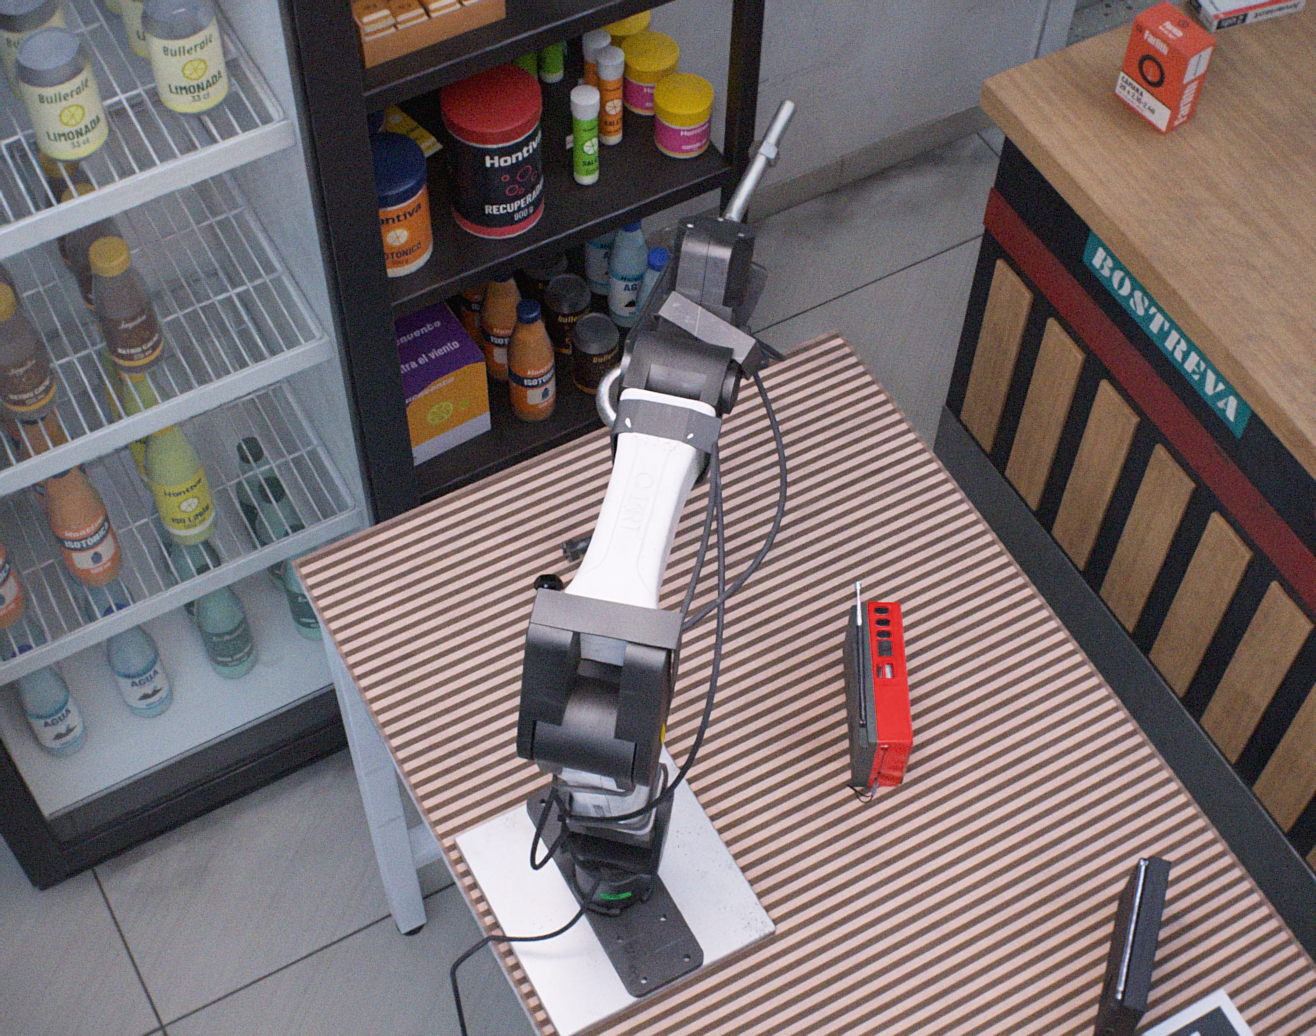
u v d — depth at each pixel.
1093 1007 1.585
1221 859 1.661
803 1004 1.583
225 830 2.556
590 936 1.599
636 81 2.467
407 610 1.783
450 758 1.700
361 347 1.932
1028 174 2.111
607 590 1.245
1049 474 2.345
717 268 1.365
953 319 3.071
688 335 1.387
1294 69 2.081
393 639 1.766
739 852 1.657
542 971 1.581
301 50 1.601
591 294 2.872
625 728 1.248
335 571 1.805
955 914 1.629
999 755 1.714
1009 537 2.504
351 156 1.725
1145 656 2.315
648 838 1.497
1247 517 1.994
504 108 2.254
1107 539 2.284
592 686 1.277
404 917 2.425
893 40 3.009
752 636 1.776
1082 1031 1.573
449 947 2.474
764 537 1.836
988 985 1.595
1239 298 1.894
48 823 2.295
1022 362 2.295
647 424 1.311
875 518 1.851
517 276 2.889
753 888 1.639
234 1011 2.418
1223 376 1.887
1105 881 1.648
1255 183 1.982
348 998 2.432
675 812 1.664
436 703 1.730
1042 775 1.703
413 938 2.480
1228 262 1.920
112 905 2.492
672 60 2.457
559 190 2.442
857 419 1.916
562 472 1.872
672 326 1.386
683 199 2.471
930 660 1.766
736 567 1.817
